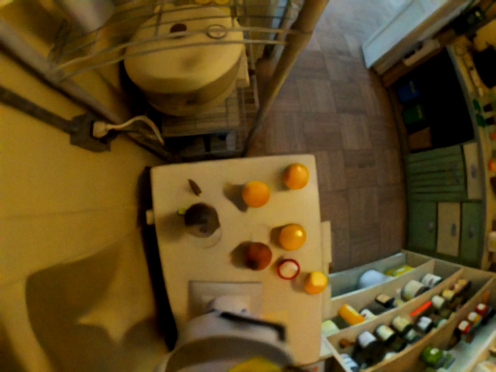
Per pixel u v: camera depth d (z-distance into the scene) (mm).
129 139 616
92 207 385
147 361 437
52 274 218
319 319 593
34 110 185
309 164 607
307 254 596
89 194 378
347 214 1598
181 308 548
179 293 550
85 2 140
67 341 190
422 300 840
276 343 95
